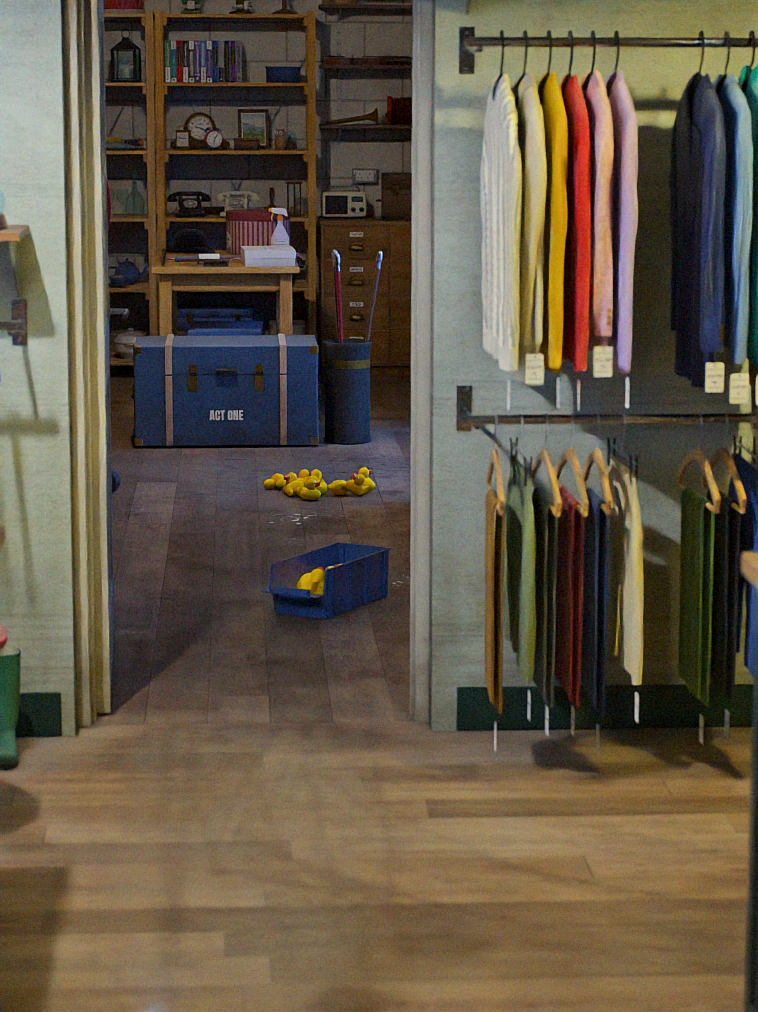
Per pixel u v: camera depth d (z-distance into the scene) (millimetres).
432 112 6388
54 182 6294
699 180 5899
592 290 5834
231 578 8583
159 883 5353
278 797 5988
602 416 6115
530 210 5766
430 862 5499
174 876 5399
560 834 5700
